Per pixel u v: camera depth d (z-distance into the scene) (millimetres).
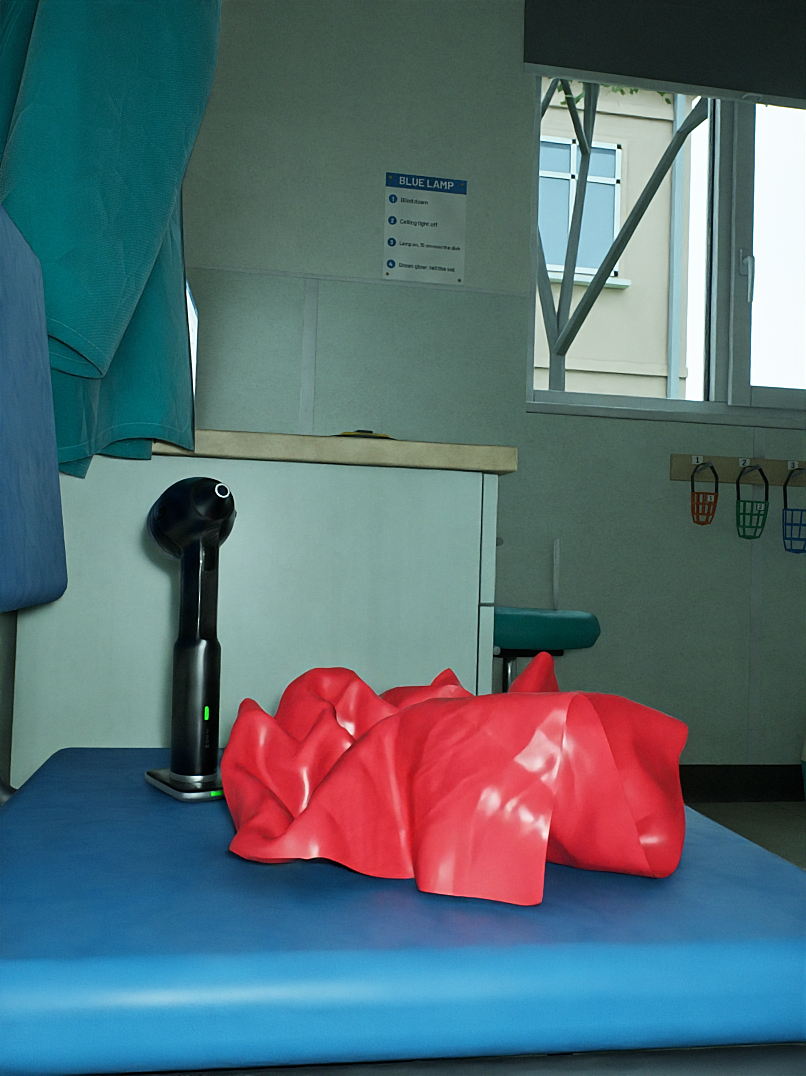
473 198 2574
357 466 1150
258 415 2452
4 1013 334
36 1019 335
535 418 2588
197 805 573
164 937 371
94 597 1091
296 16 2499
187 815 550
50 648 1081
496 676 2549
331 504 1143
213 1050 344
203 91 941
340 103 2514
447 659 1164
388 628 1152
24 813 543
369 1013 352
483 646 1175
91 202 828
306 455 1130
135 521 1101
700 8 2692
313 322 2483
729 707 2669
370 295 2514
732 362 2782
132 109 874
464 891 418
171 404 907
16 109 817
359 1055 354
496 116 2592
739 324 2789
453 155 2567
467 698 453
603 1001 366
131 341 891
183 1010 343
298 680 543
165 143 900
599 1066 370
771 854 511
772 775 2686
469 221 2570
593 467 2615
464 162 2572
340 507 1145
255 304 2458
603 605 2609
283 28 2492
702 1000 372
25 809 552
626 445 2634
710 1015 372
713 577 2671
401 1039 354
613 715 516
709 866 485
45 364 719
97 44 848
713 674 2663
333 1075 356
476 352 2563
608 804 440
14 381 609
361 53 2528
